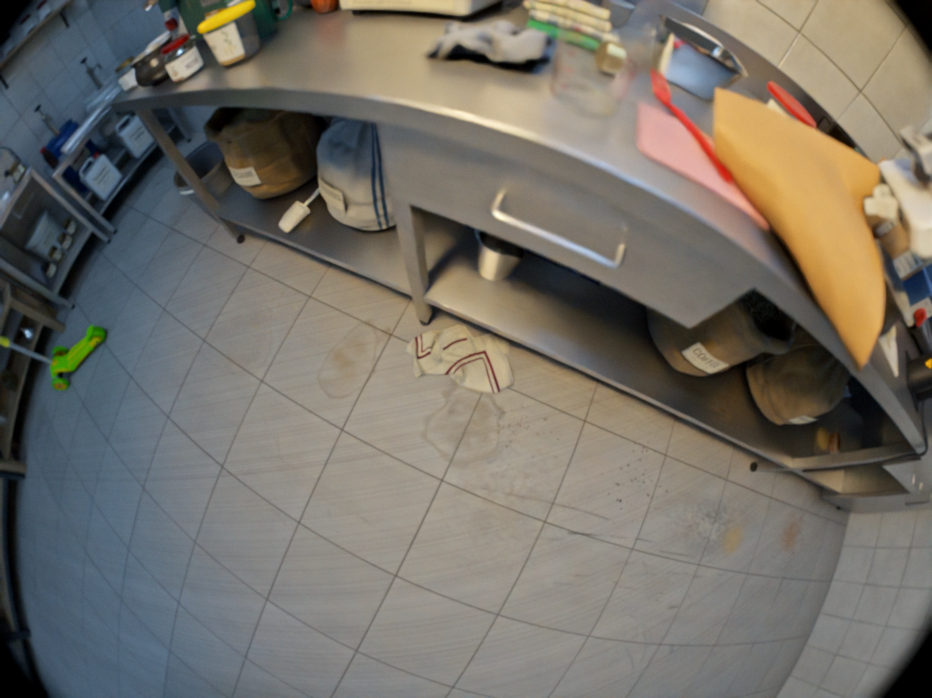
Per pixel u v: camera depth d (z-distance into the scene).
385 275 0.855
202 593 0.705
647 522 0.871
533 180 0.336
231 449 0.890
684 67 0.299
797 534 0.812
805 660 0.484
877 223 0.244
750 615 0.708
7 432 0.565
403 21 0.358
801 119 0.222
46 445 0.751
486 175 0.359
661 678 0.652
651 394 0.781
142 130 1.045
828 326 0.227
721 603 0.747
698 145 0.279
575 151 0.255
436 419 0.961
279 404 0.948
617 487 0.909
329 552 0.815
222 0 0.286
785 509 0.857
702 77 0.296
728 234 0.239
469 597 0.793
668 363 0.810
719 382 0.798
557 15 0.332
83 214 1.141
